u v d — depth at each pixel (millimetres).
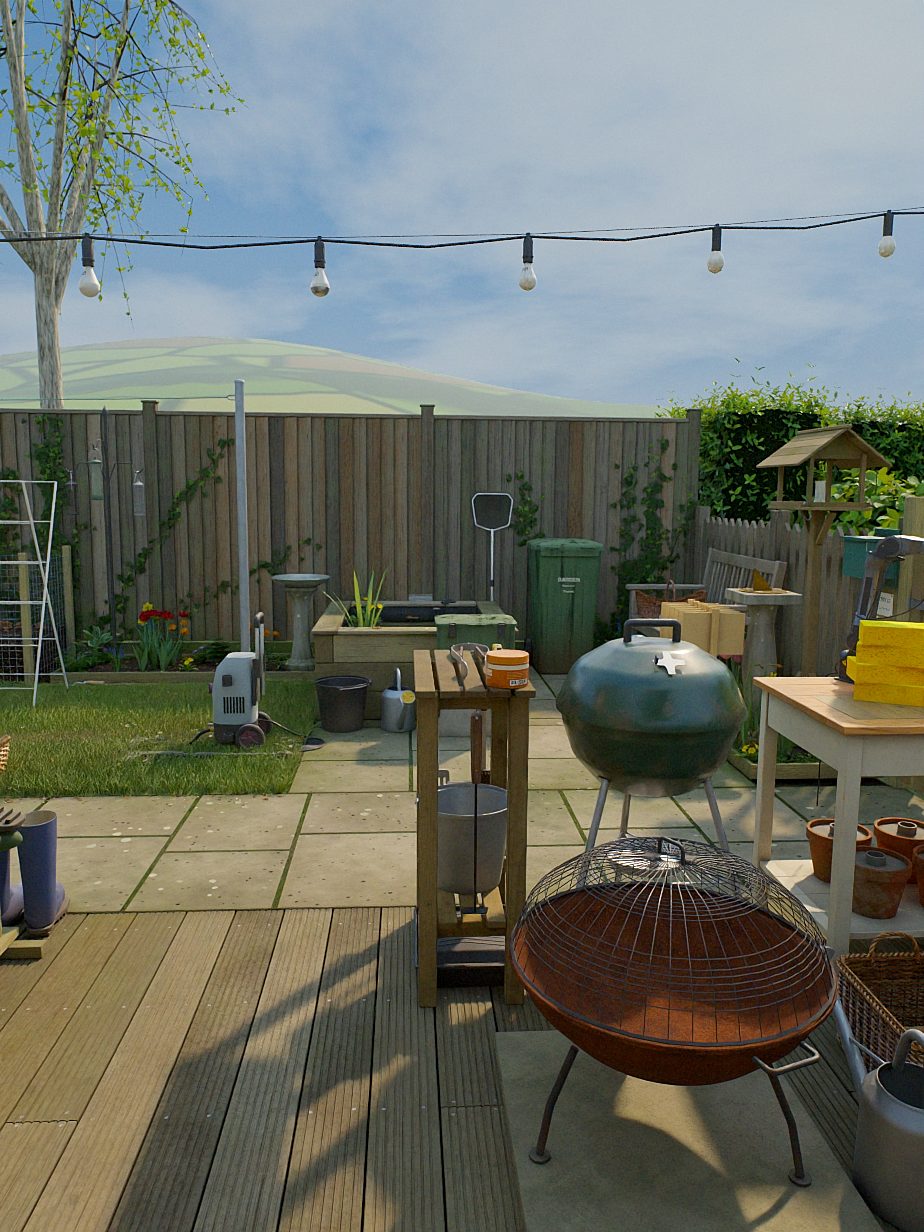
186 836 3258
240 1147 1722
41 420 6221
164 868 2982
